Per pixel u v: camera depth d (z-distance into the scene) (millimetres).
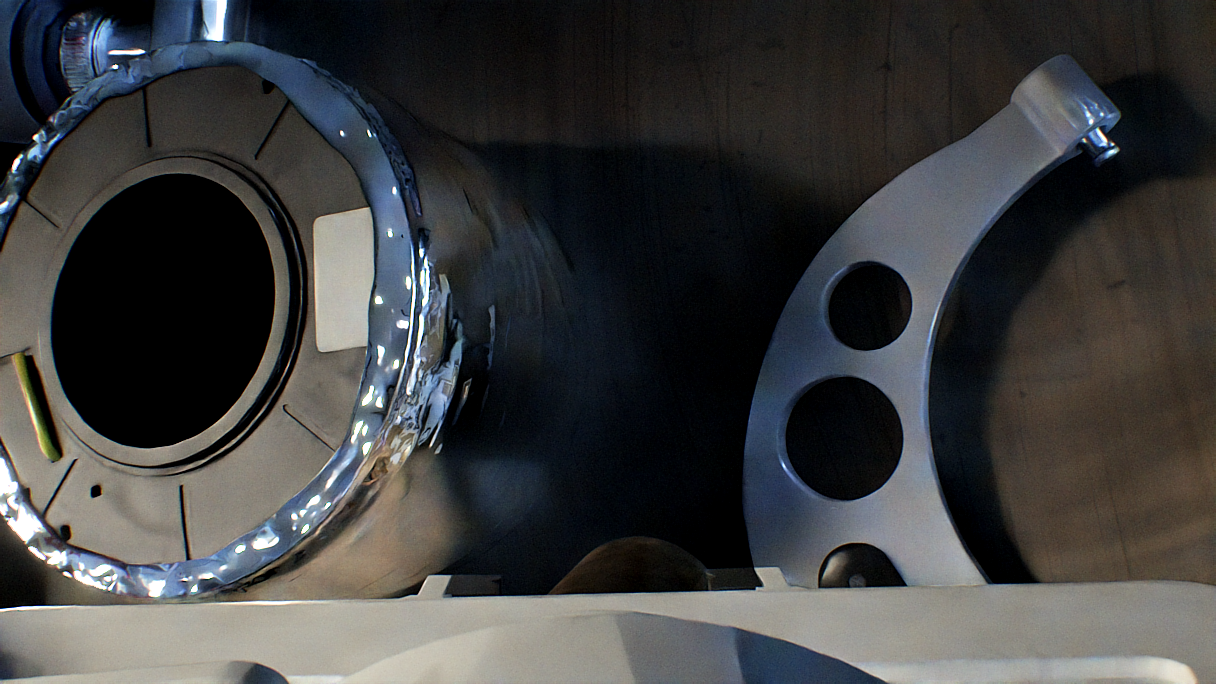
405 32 388
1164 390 292
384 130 272
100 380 301
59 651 171
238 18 378
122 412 300
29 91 383
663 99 351
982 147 297
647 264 346
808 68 336
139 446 283
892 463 313
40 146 304
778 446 312
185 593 269
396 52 388
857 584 299
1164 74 302
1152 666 158
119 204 293
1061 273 304
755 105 341
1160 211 298
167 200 300
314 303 267
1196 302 292
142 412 307
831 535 304
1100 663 159
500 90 372
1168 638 165
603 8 363
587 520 341
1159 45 304
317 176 272
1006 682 158
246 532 265
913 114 324
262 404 268
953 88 321
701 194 343
